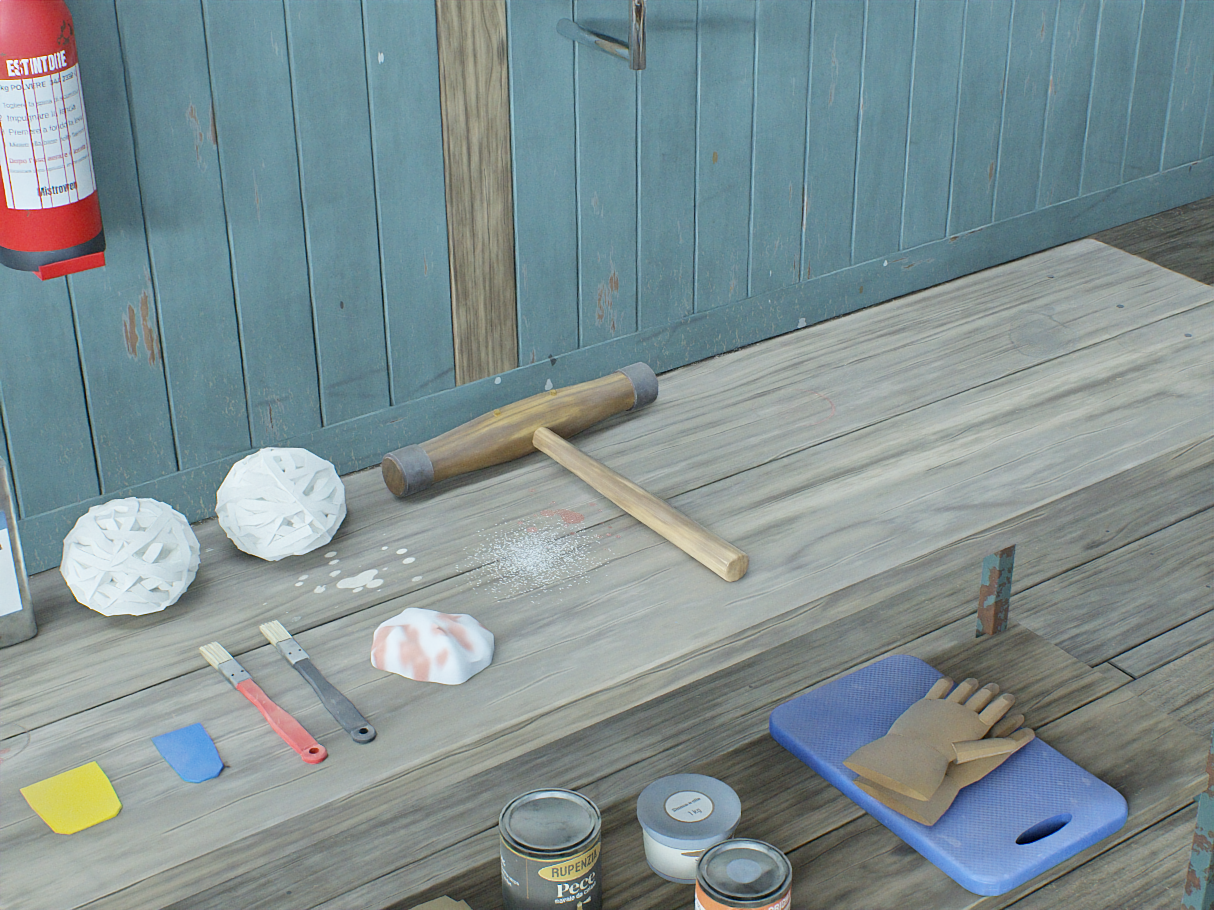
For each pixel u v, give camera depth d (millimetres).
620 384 1953
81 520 1647
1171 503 3407
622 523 1793
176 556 1637
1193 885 2374
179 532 1646
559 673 1579
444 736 1504
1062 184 4403
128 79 2988
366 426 3511
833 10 3783
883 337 2152
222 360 3285
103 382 3169
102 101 2975
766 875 1971
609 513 1810
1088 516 3369
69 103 2762
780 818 2230
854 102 3916
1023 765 2269
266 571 1724
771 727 2355
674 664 1605
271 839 1420
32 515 3189
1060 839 2150
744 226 3873
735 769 2312
